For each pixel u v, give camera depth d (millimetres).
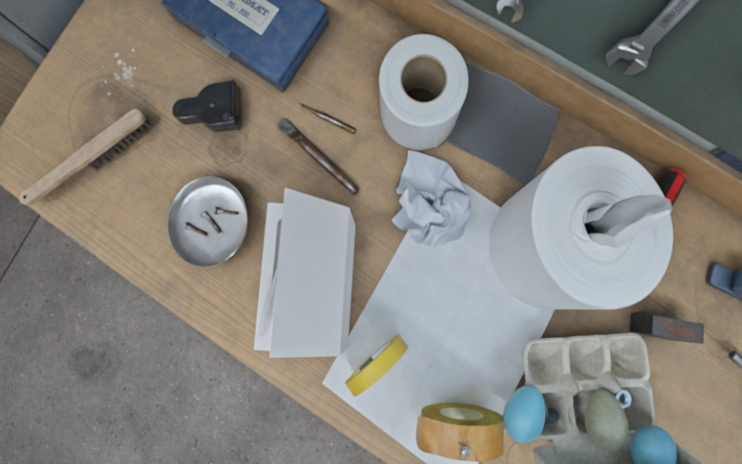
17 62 1609
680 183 683
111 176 740
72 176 741
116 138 709
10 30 730
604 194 510
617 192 513
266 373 678
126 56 780
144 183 737
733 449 646
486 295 694
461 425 538
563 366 616
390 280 700
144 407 1529
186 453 1500
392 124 683
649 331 629
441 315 689
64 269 1622
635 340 629
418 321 688
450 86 643
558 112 745
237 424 1515
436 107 638
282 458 1493
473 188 726
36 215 1662
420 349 681
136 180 738
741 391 661
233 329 691
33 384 1548
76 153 701
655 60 534
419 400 667
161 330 1576
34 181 741
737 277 661
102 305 1596
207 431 1512
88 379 1549
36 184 693
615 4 499
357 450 1494
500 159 733
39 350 1570
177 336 1572
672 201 680
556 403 635
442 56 652
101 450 1505
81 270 1620
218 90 731
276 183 733
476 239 710
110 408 1530
